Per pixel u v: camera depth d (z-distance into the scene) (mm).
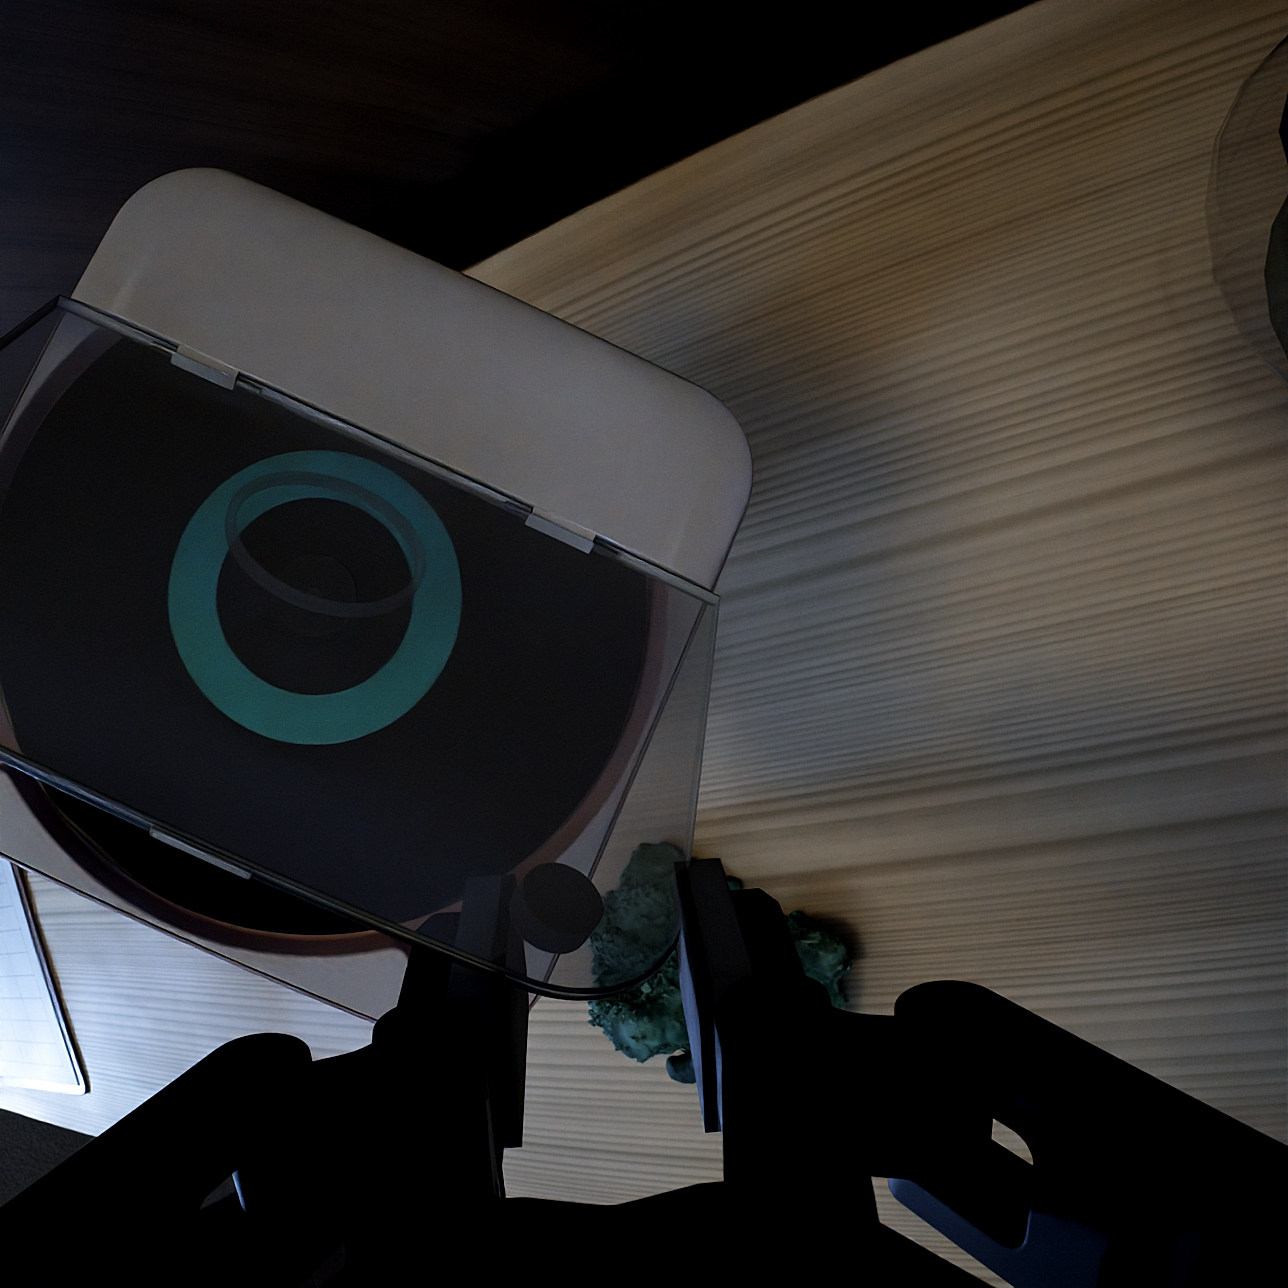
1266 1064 308
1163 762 318
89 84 317
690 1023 157
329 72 355
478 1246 87
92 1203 98
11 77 298
